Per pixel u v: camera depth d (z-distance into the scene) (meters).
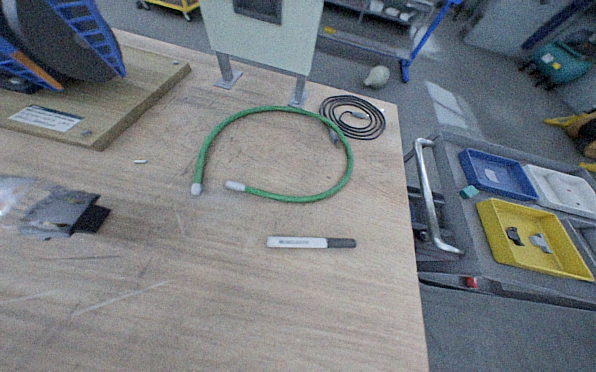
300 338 0.206
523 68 3.374
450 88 2.552
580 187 0.532
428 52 3.139
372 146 0.392
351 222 0.291
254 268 0.235
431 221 0.388
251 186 0.295
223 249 0.240
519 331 1.054
